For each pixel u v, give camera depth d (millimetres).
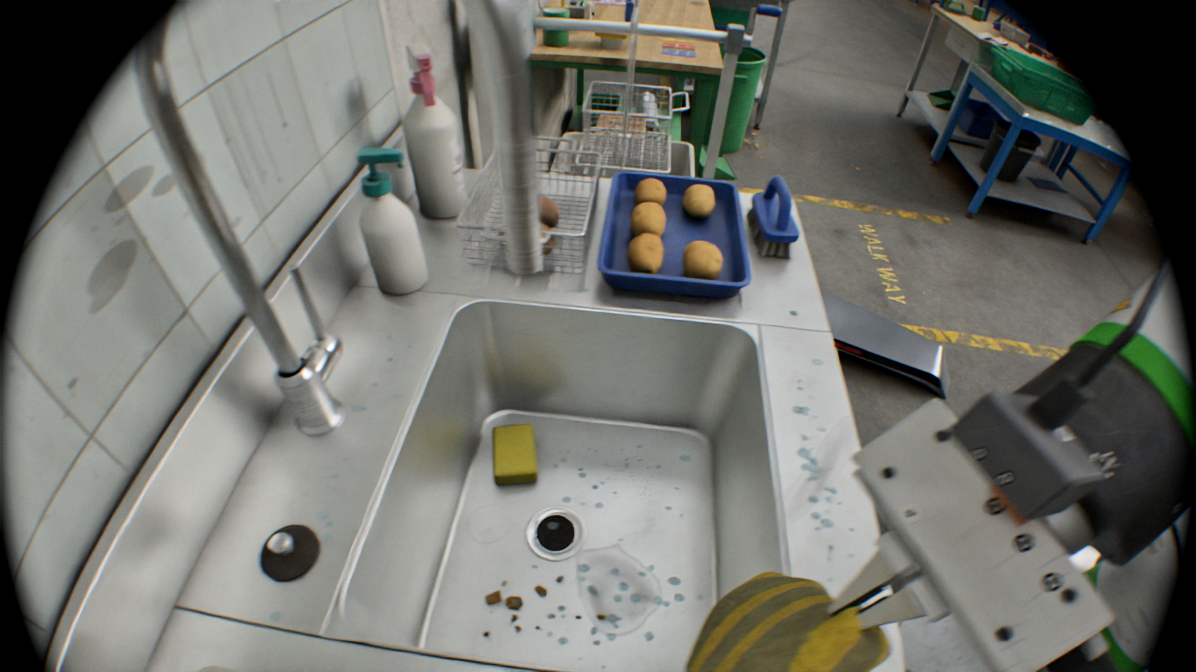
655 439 843
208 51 412
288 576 455
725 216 837
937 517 247
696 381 776
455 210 814
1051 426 166
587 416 861
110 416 382
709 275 700
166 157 319
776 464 557
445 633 648
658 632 659
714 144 1398
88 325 350
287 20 511
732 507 678
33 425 308
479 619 661
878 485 271
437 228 802
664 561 717
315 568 466
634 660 637
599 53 1422
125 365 392
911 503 257
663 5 1847
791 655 299
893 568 267
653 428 857
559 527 742
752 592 422
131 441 407
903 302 2184
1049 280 2389
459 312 692
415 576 618
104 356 370
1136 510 186
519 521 746
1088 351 216
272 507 501
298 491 514
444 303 694
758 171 2845
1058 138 2239
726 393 763
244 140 492
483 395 820
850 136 3255
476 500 764
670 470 808
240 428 512
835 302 1958
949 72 4562
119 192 357
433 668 420
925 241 2506
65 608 329
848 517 519
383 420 572
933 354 1838
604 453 823
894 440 272
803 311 711
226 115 459
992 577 224
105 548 361
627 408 836
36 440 312
